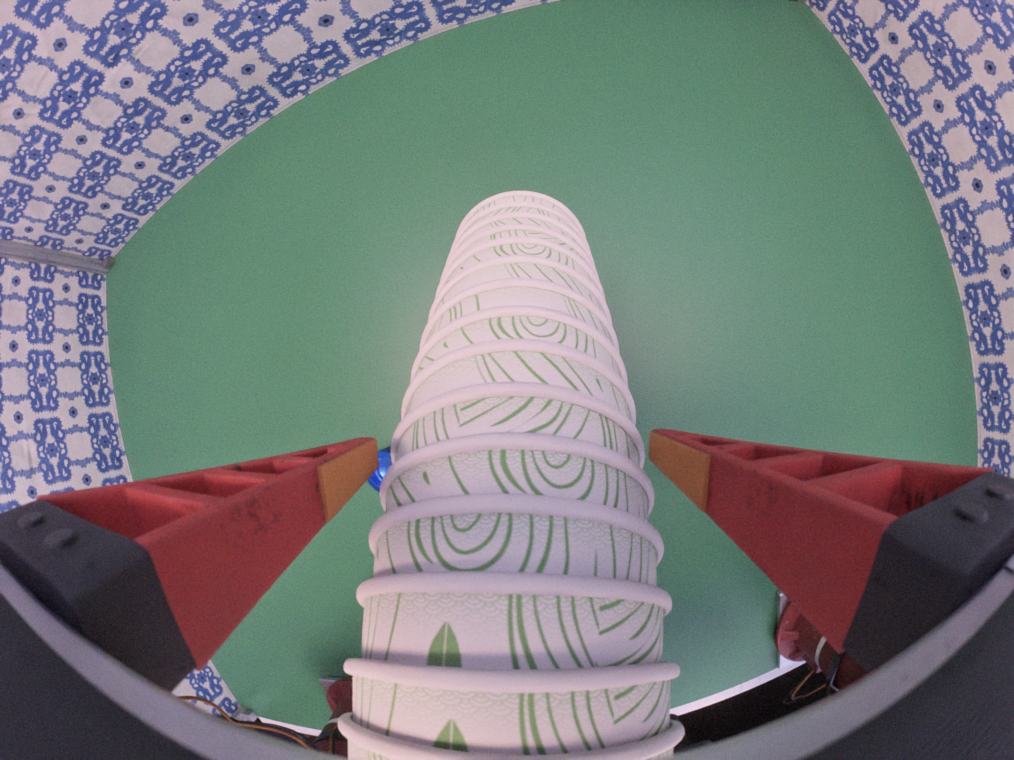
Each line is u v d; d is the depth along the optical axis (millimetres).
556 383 98
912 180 404
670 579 487
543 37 491
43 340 432
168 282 597
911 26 210
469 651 53
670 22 461
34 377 399
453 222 516
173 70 323
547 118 495
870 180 423
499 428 87
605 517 72
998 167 197
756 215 461
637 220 484
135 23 196
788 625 437
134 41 222
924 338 417
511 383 92
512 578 59
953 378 404
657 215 480
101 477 541
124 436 632
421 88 519
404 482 88
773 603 464
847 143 427
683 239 477
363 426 538
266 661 590
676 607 486
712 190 468
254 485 55
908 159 402
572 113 490
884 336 433
